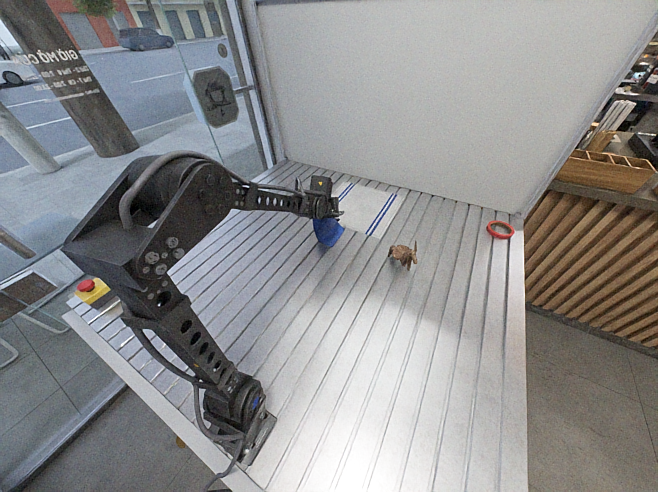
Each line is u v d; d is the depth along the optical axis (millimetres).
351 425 517
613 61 640
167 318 239
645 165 876
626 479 970
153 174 212
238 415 396
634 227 971
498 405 534
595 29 623
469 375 579
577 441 1059
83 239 198
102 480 1020
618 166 865
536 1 641
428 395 552
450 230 958
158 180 216
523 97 772
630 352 1318
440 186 1100
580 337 1386
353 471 465
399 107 974
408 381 574
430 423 515
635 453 1025
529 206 950
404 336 654
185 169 214
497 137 874
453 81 835
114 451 1088
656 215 907
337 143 1227
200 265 874
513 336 644
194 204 220
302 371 599
